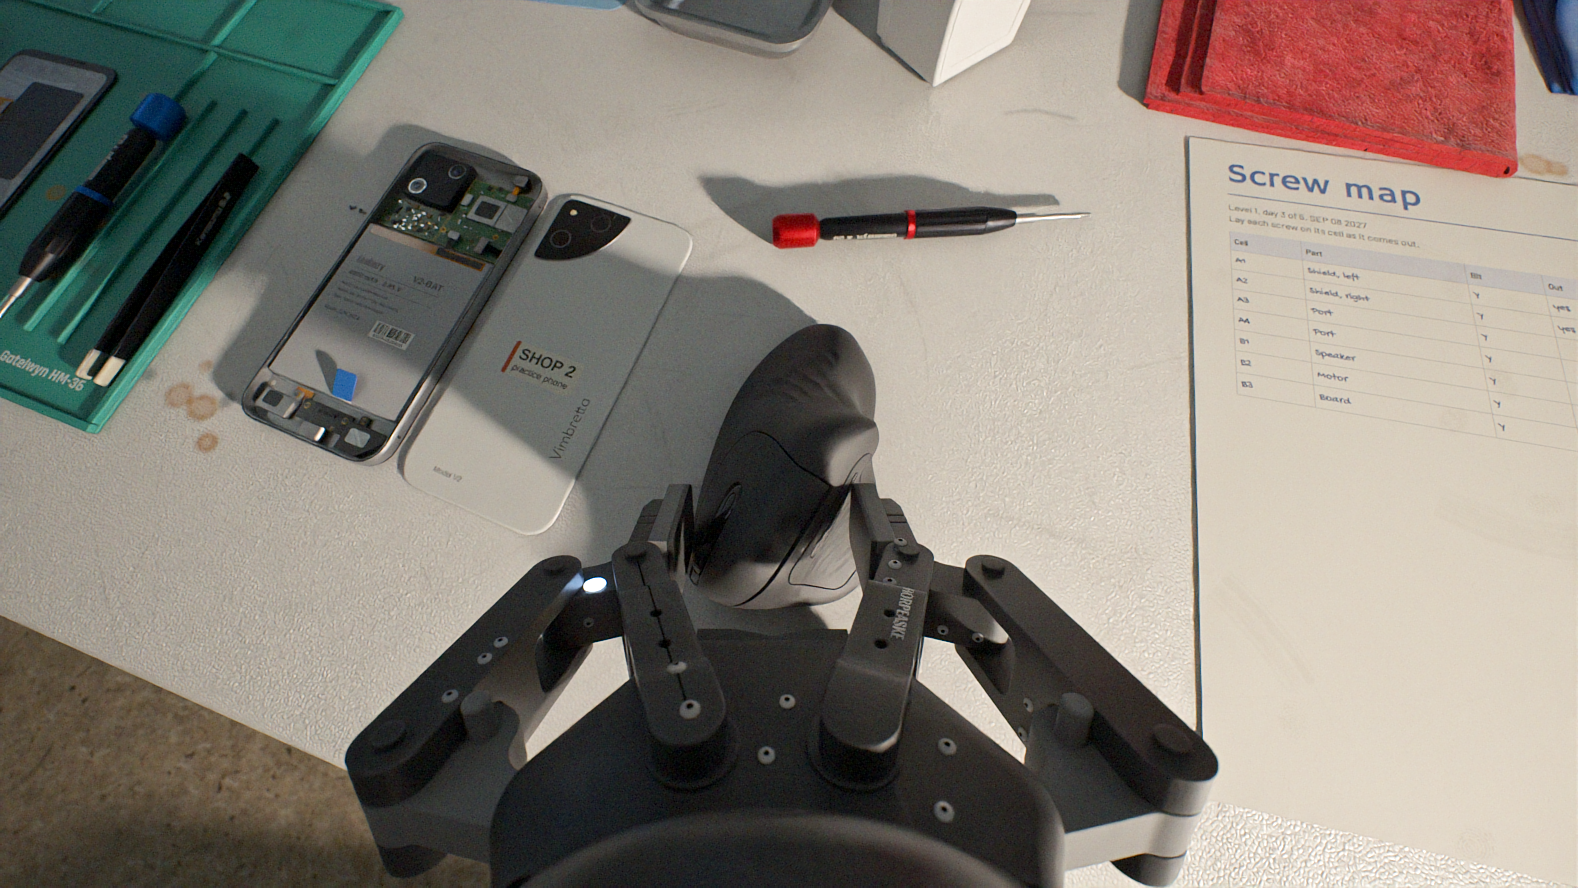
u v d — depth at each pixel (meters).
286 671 0.208
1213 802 0.184
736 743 0.088
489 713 0.097
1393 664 0.193
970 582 0.128
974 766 0.084
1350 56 0.264
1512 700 0.188
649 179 0.270
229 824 0.848
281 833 0.842
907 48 0.276
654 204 0.265
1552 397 0.219
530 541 0.219
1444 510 0.208
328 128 0.288
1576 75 0.261
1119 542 0.210
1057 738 0.096
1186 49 0.274
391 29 0.305
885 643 0.101
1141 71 0.278
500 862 0.074
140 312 0.247
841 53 0.289
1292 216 0.249
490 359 0.242
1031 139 0.268
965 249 0.251
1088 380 0.230
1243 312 0.235
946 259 0.250
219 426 0.239
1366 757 0.185
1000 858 0.072
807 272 0.251
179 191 0.274
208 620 0.215
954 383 0.232
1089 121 0.270
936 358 0.236
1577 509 0.206
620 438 0.230
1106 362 0.232
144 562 0.222
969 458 0.222
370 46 0.298
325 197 0.274
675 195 0.266
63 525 0.228
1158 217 0.252
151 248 0.266
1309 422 0.220
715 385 0.236
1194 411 0.224
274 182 0.274
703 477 0.224
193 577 0.220
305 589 0.217
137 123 0.273
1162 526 0.211
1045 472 0.219
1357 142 0.255
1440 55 0.262
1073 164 0.263
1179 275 0.243
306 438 0.233
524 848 0.074
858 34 0.293
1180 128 0.267
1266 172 0.256
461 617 0.211
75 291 0.260
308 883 0.821
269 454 0.234
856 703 0.085
